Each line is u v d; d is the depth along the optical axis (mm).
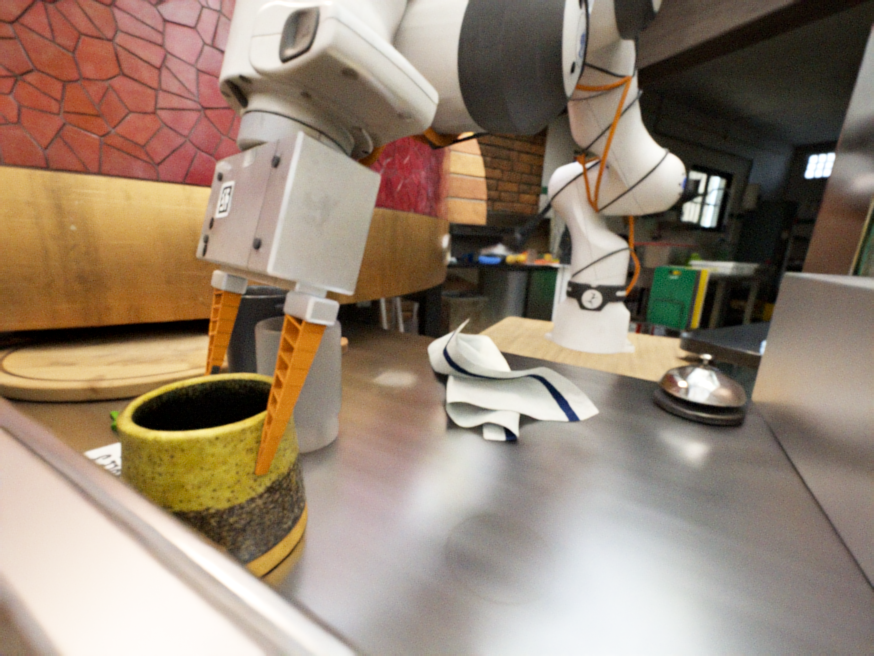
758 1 2065
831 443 289
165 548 88
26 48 432
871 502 235
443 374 531
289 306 189
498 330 940
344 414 400
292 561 220
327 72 166
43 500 100
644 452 355
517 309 2996
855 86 496
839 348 301
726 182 5650
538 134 3713
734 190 5658
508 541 242
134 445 183
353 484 289
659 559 235
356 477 298
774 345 444
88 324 505
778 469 340
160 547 88
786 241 5814
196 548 87
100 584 78
